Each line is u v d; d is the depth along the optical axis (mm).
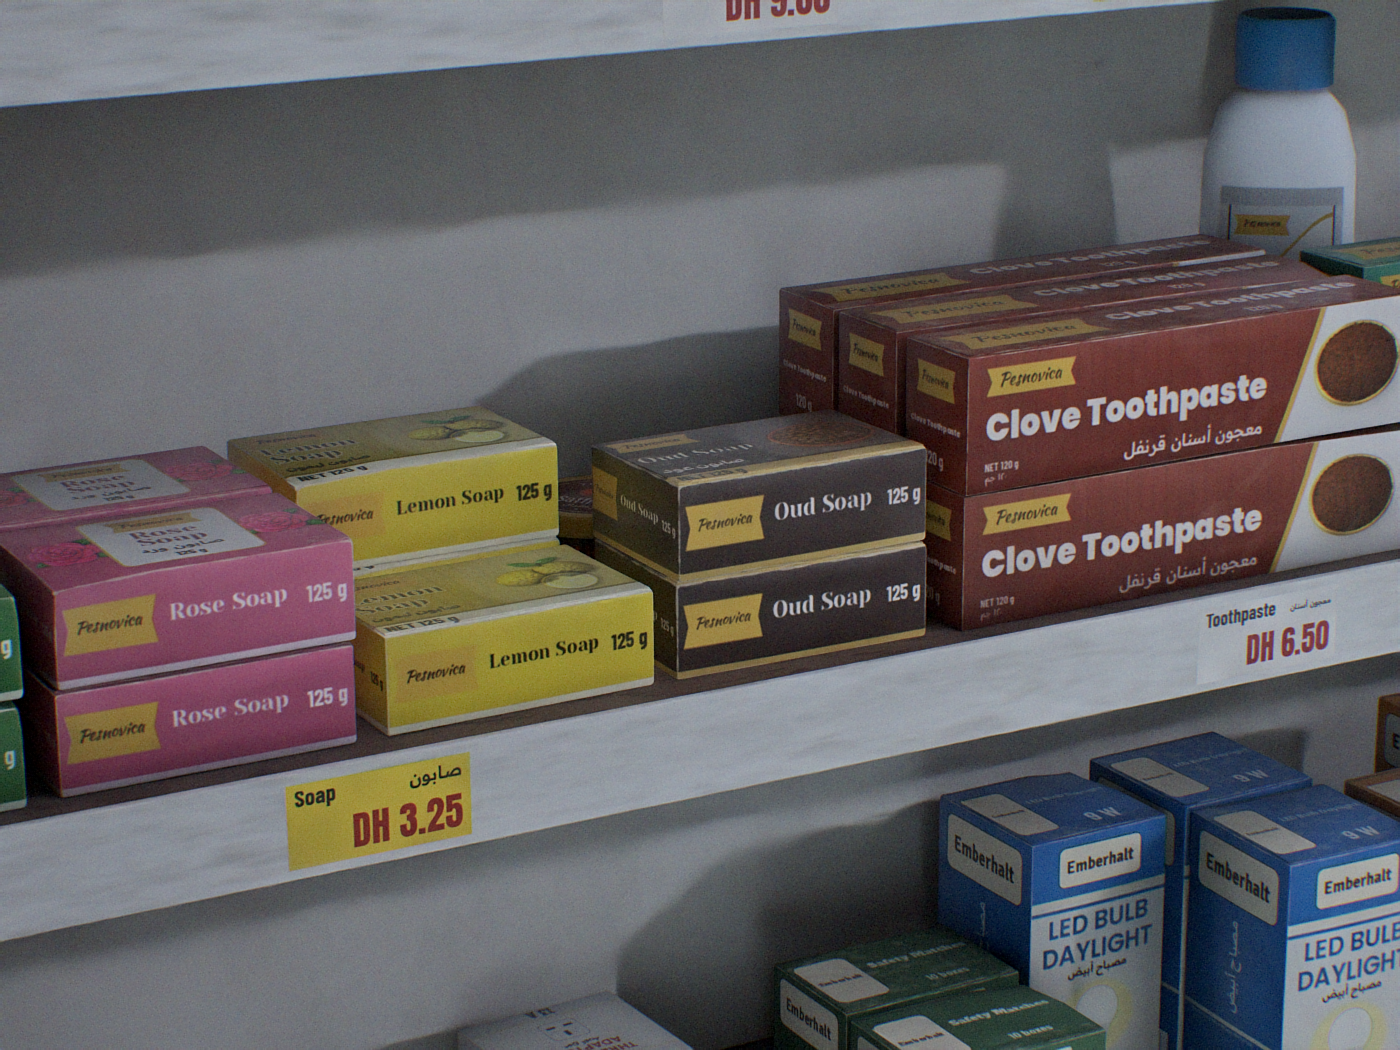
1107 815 1211
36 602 921
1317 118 1208
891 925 1318
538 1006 1245
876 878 1309
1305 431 1111
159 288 1099
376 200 1129
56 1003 1146
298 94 1106
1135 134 1279
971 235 1253
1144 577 1092
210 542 945
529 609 986
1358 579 1115
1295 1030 1184
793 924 1294
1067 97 1259
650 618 1007
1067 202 1271
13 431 1086
